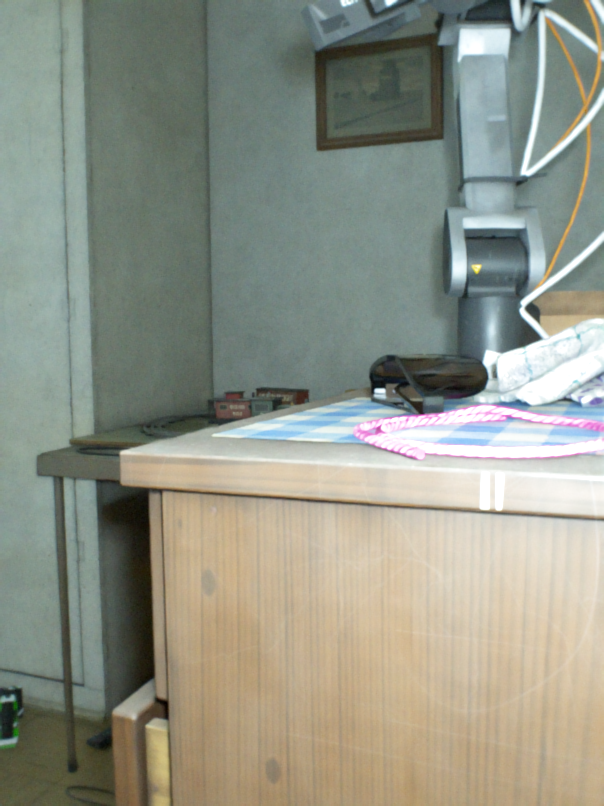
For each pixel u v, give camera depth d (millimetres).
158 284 2037
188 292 2192
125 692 1919
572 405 567
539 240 741
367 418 497
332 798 369
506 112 774
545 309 814
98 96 1766
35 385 1829
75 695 1866
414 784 353
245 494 356
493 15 762
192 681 391
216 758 390
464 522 335
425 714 349
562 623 324
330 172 2166
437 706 346
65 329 1785
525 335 757
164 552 391
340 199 2162
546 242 1977
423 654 347
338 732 365
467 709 341
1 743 1703
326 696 365
